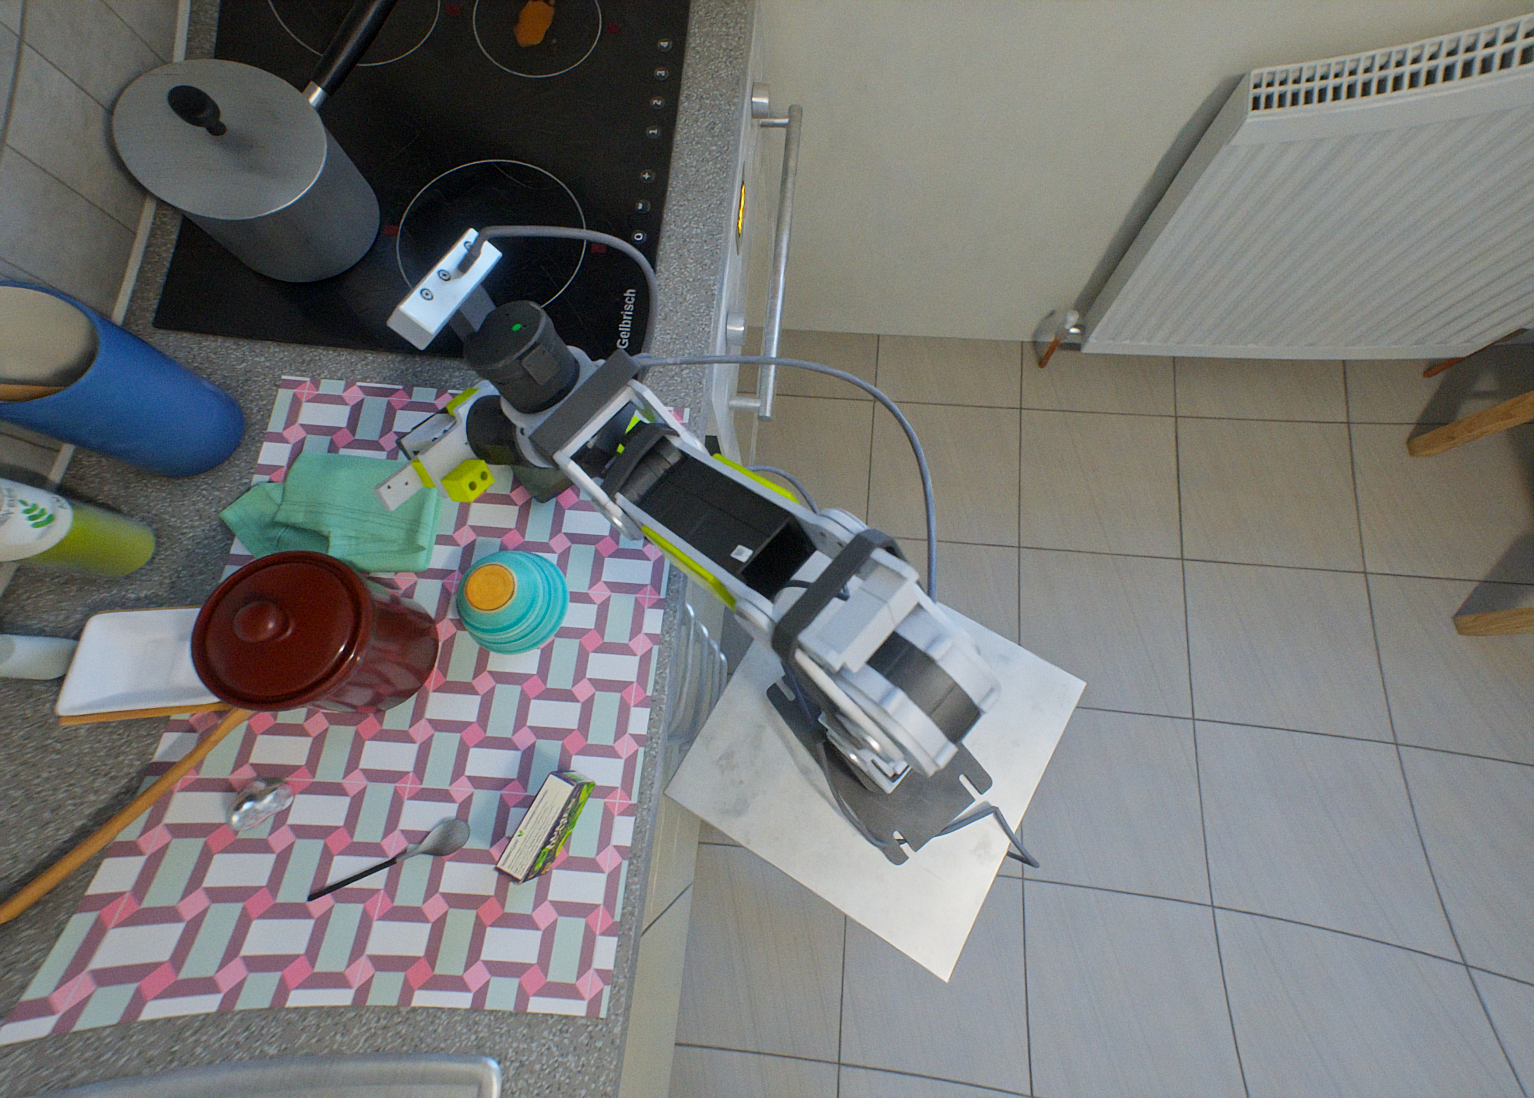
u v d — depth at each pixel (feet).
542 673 2.566
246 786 2.507
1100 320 5.289
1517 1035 4.918
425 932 2.373
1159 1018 4.902
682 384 2.848
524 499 2.736
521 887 2.394
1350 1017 4.911
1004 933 5.032
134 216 3.038
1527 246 4.630
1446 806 5.192
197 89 2.622
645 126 3.134
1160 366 6.062
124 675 2.542
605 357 2.866
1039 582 5.634
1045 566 5.664
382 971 2.352
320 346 2.933
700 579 1.549
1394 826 5.161
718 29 3.271
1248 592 5.570
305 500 2.706
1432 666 5.411
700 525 1.598
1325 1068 4.853
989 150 4.408
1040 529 5.741
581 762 2.485
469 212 3.051
